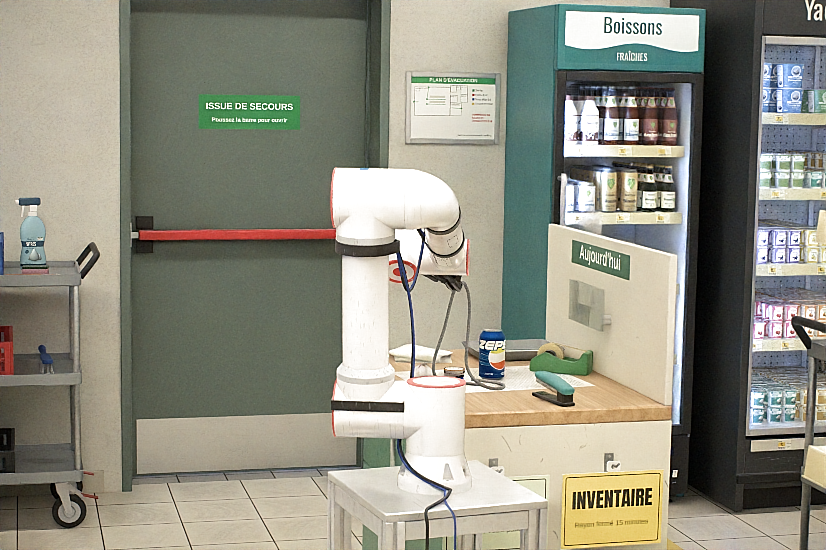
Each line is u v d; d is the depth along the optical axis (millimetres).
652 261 3512
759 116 5807
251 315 6426
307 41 6351
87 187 6004
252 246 6394
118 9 5954
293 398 6513
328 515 3175
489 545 3355
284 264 6436
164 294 6326
